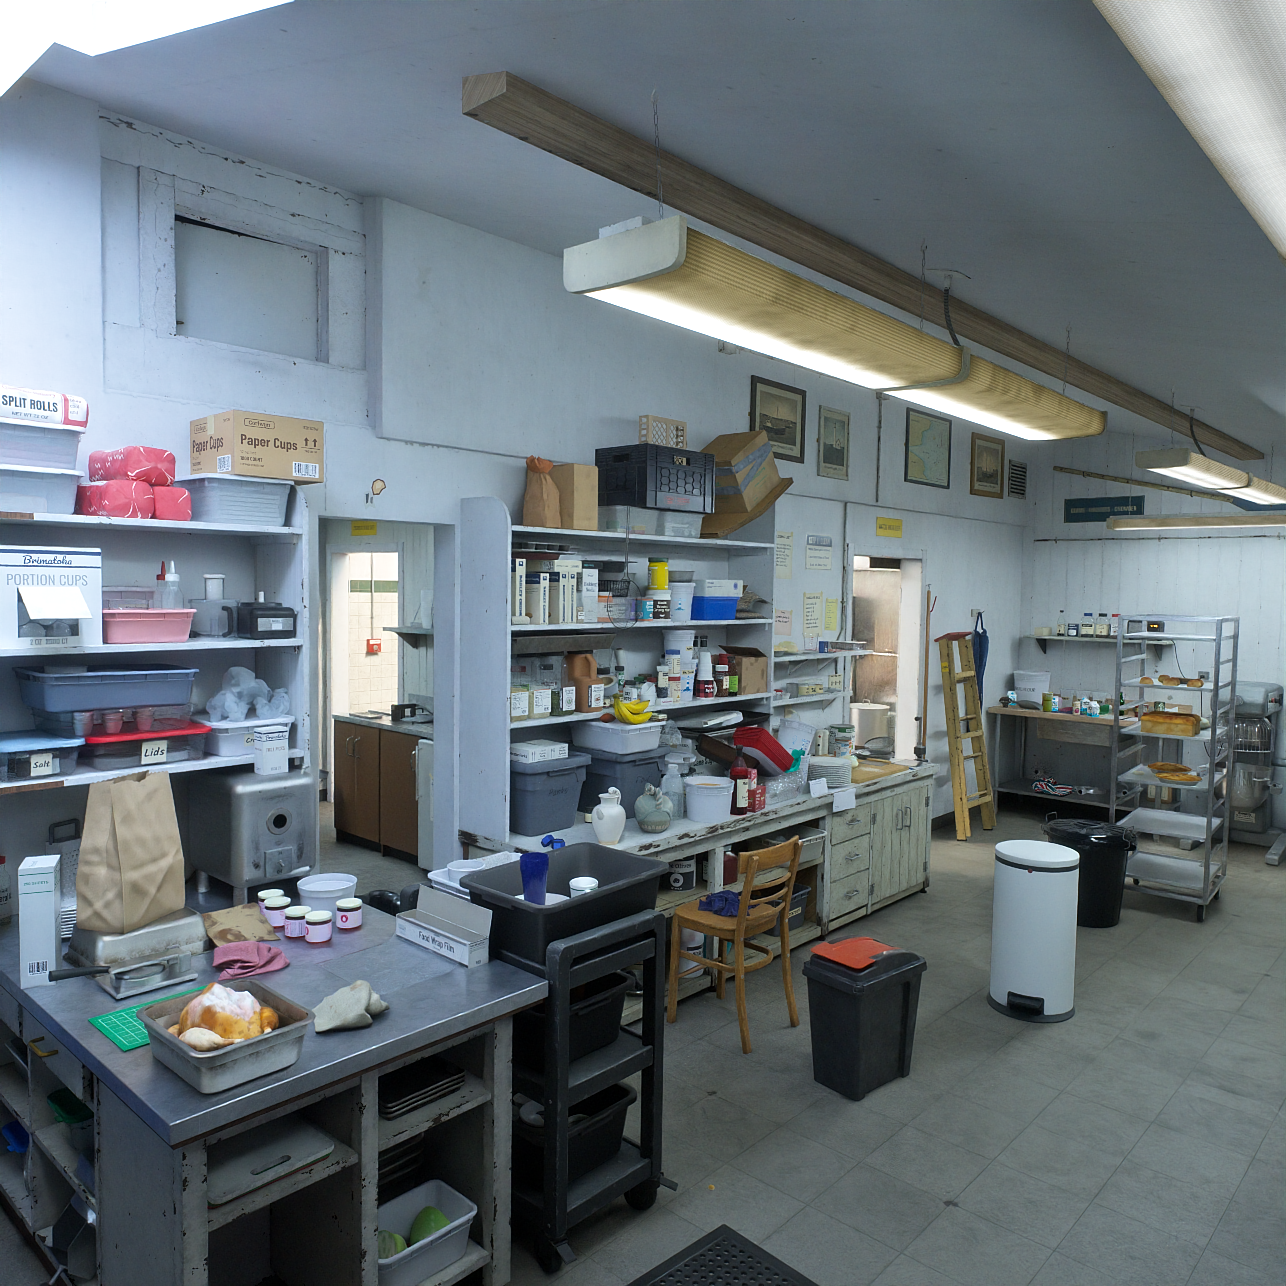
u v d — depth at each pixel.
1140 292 2.869
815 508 6.100
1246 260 2.327
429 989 2.483
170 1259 2.007
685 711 5.277
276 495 3.353
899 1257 2.717
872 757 5.951
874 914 5.569
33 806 3.013
